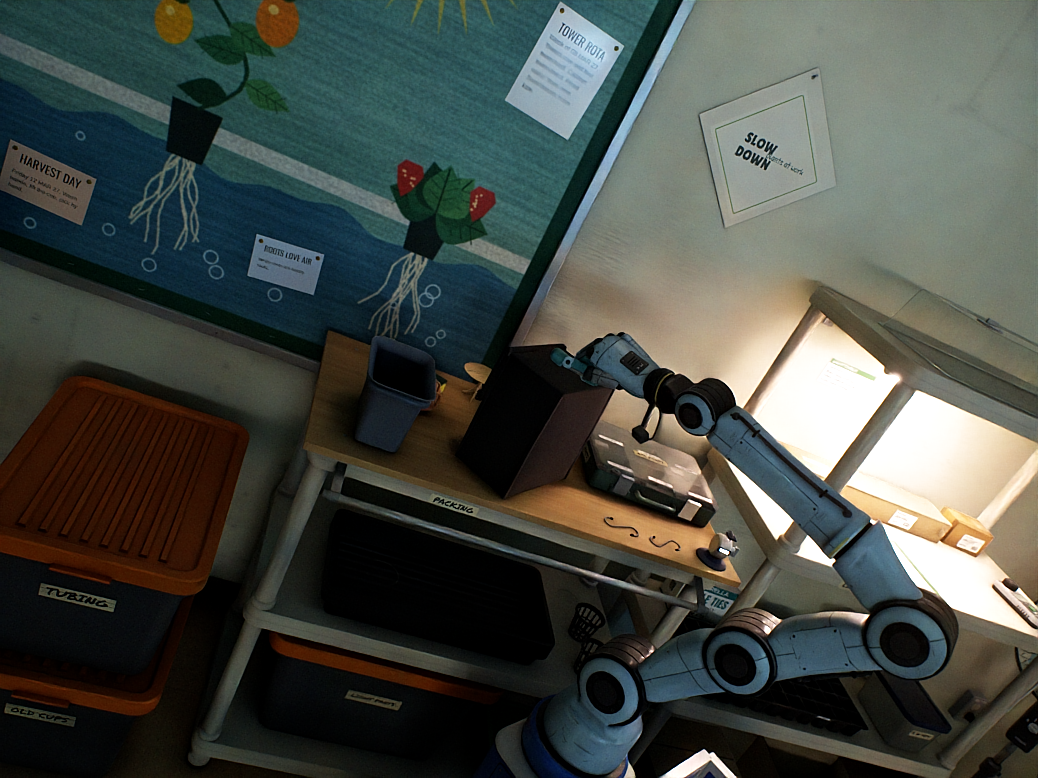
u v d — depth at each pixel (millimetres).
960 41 1766
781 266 1973
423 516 2209
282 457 2070
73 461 1581
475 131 1726
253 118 1663
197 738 1811
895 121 1834
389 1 1589
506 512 1559
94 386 1800
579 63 1683
